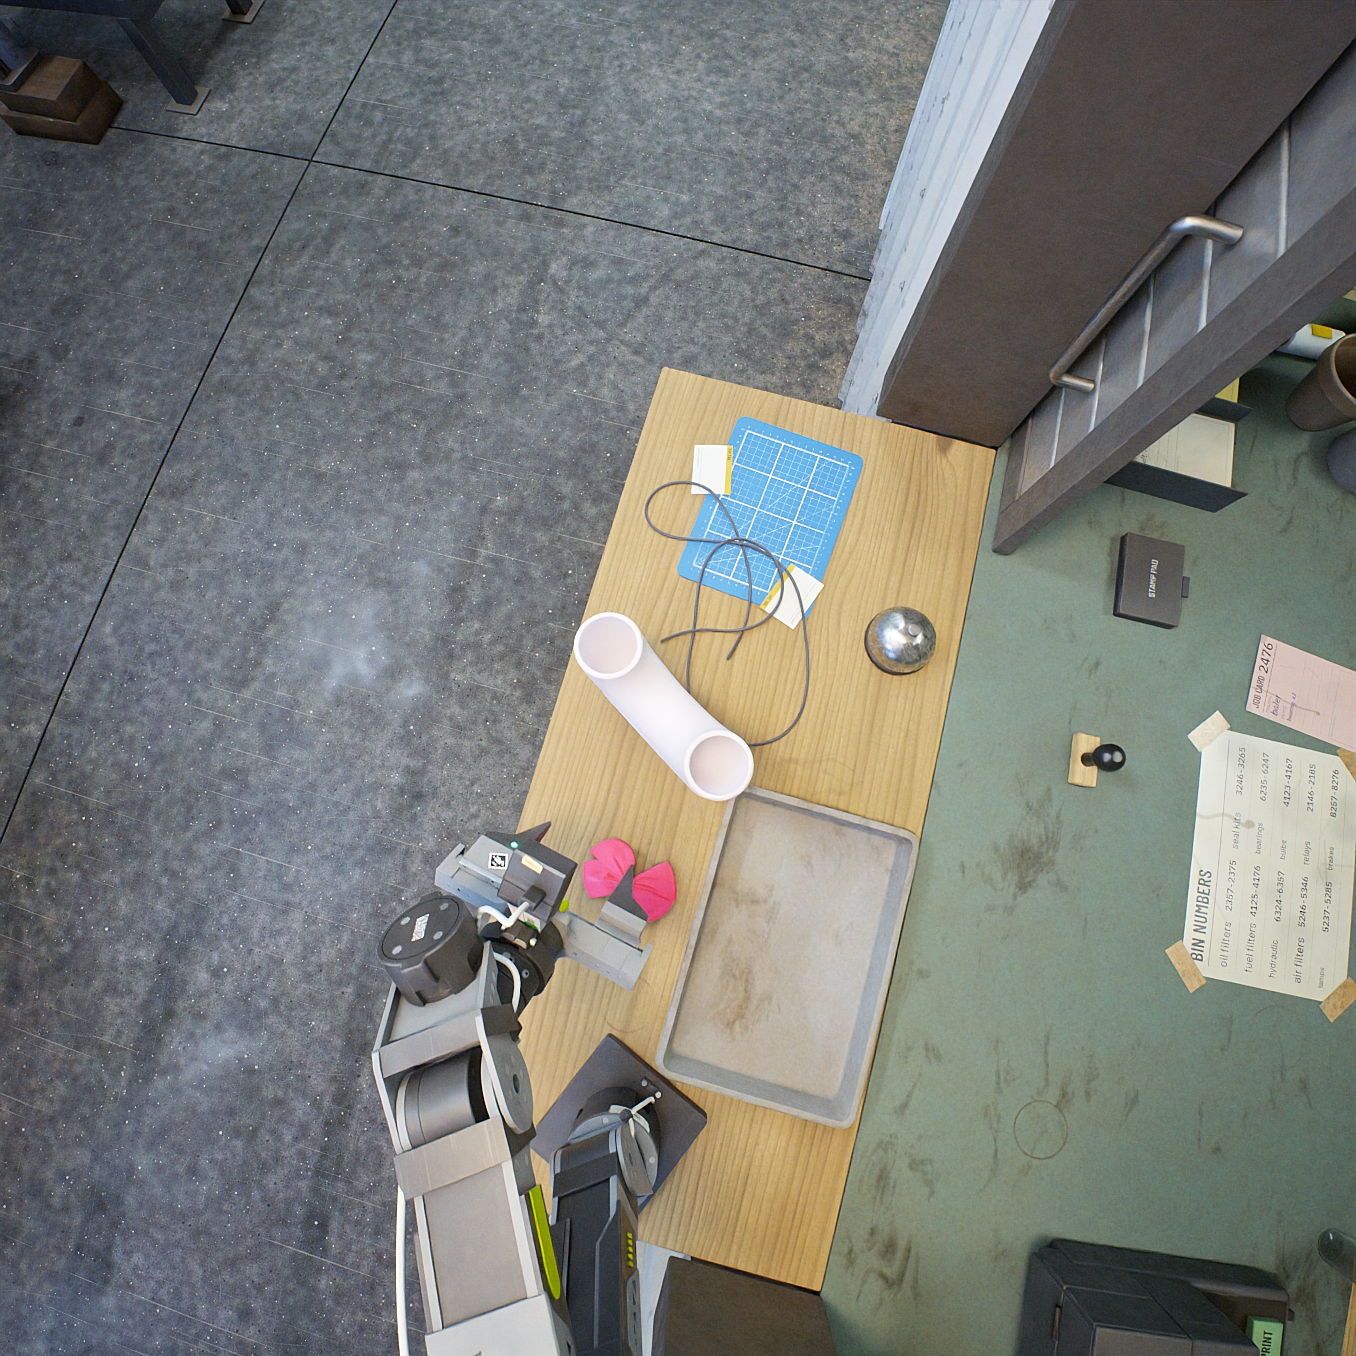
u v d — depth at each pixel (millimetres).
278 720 1763
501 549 1858
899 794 803
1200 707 826
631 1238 528
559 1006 756
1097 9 405
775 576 851
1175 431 865
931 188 1010
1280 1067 745
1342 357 851
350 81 2180
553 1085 740
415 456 1910
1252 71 410
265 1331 1486
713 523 864
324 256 2041
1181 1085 742
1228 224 474
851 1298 700
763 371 1969
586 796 801
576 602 1830
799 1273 704
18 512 1874
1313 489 885
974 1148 729
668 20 2236
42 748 1744
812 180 2104
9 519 1869
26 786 1724
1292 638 844
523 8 2245
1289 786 807
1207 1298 653
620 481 1899
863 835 790
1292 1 368
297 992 1635
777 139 2136
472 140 2129
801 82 2184
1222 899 781
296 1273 1512
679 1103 723
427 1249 364
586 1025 752
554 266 2035
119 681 1780
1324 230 388
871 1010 722
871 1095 740
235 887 1681
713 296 2017
